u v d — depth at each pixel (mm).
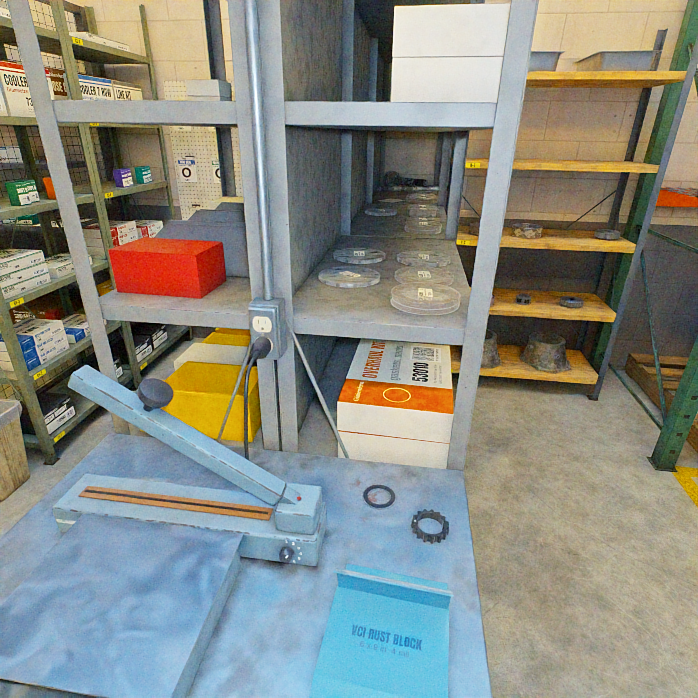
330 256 1247
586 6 2364
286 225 758
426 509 800
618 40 2404
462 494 834
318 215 1138
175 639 530
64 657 511
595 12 2369
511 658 1418
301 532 667
